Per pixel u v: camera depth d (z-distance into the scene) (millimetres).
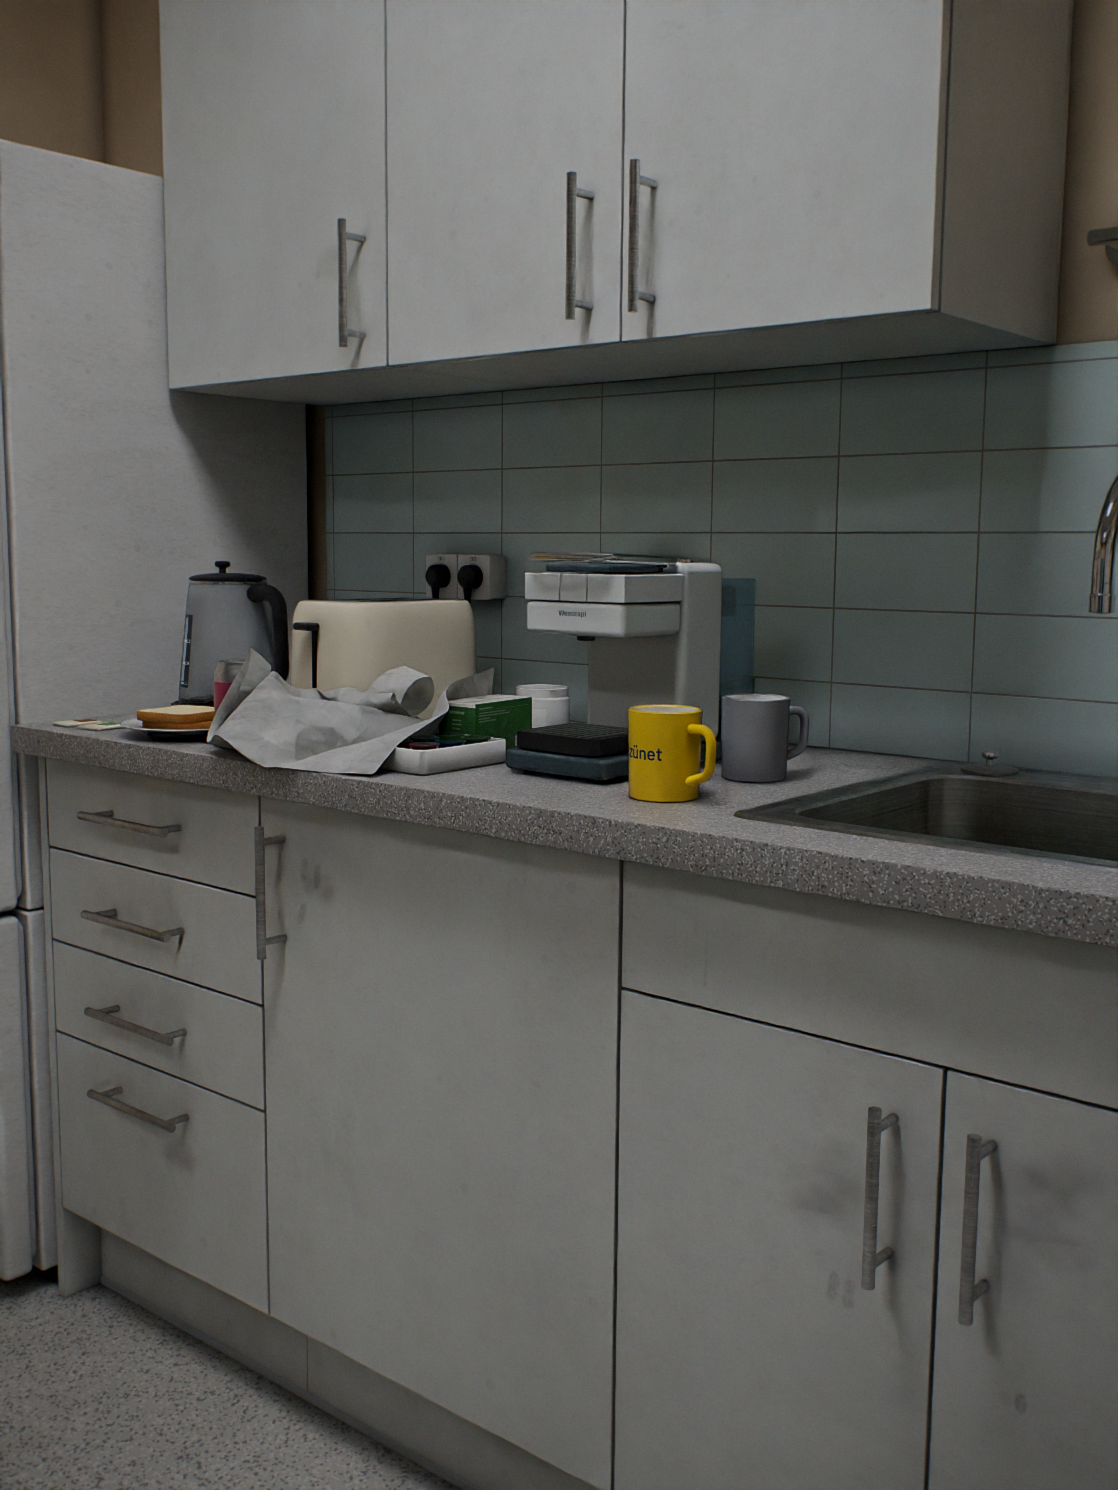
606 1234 1568
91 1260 2341
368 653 1995
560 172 1784
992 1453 1300
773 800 1573
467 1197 1700
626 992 1518
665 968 1482
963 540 1839
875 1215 1307
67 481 2226
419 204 1938
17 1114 2260
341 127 2018
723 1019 1442
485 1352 1706
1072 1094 1221
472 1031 1669
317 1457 1911
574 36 1751
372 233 1999
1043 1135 1241
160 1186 2107
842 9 1528
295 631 2050
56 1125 2276
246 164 2152
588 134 1751
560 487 2248
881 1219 1350
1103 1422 1231
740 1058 1434
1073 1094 1221
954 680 1865
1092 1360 1232
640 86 1697
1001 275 1614
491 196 1857
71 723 2156
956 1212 1300
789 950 1386
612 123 1728
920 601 1885
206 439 2412
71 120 2865
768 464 2009
